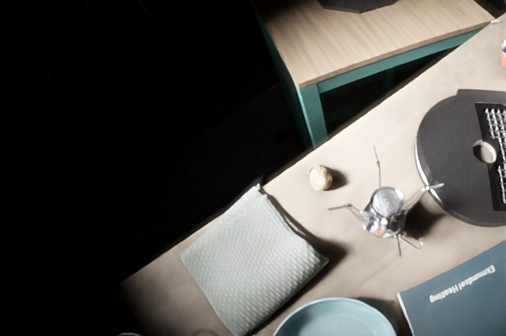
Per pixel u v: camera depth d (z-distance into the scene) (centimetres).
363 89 159.2
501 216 31.3
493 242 31.4
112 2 225.5
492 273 28.6
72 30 222.1
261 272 35.9
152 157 178.1
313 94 59.3
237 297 35.3
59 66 217.4
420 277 32.7
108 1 222.9
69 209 179.7
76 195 183.6
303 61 58.5
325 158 44.0
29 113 235.5
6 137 247.6
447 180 35.7
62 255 163.8
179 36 234.5
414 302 30.2
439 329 27.8
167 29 246.8
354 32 58.9
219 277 38.3
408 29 55.6
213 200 152.5
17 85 222.4
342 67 55.2
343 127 151.6
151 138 186.0
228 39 212.6
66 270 157.7
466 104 39.7
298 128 139.3
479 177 34.4
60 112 240.1
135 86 218.6
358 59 55.0
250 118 170.7
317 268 35.3
